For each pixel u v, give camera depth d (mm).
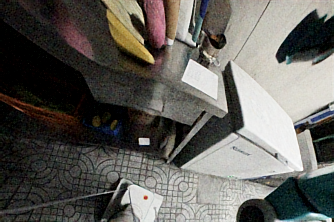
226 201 1372
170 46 280
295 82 539
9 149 625
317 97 610
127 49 198
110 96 289
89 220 792
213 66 356
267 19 378
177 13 230
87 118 710
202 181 1265
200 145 702
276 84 559
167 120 982
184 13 259
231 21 376
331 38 78
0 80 494
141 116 776
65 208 720
